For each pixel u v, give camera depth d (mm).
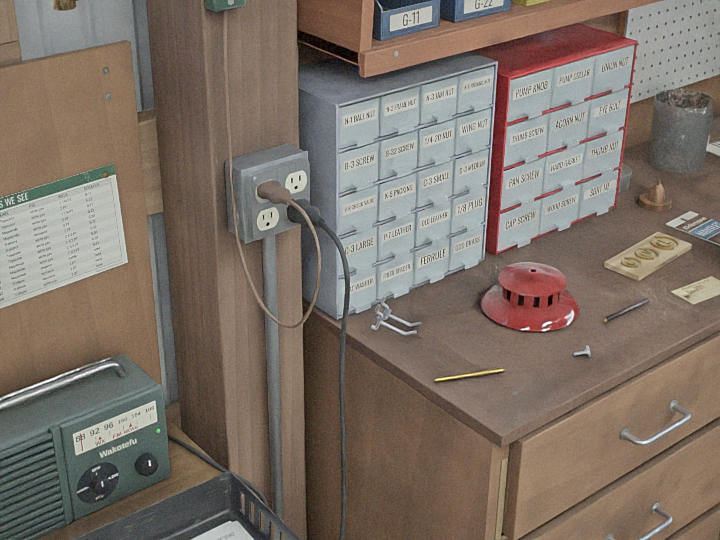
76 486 1479
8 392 1522
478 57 1663
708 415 1734
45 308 1508
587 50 1795
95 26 1457
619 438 1583
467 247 1766
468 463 1472
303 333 1708
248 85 1421
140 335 1628
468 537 1523
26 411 1454
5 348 1493
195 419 1709
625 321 1644
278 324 1615
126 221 1538
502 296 1660
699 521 1874
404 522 1641
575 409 1493
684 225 1915
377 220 1625
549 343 1589
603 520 1646
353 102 1499
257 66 1419
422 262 1711
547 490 1511
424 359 1551
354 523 1759
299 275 1605
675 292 1718
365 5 1380
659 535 1786
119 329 1600
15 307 1478
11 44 1351
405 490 1613
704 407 1715
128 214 1535
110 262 1545
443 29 1496
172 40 1416
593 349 1576
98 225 1510
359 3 1381
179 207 1539
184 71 1415
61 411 1455
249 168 1420
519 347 1579
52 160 1431
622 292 1719
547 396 1475
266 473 1720
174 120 1475
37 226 1452
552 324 1616
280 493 1714
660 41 2118
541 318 1616
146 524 1444
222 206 1469
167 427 1692
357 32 1401
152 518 1447
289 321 1627
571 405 1475
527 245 1854
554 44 1821
